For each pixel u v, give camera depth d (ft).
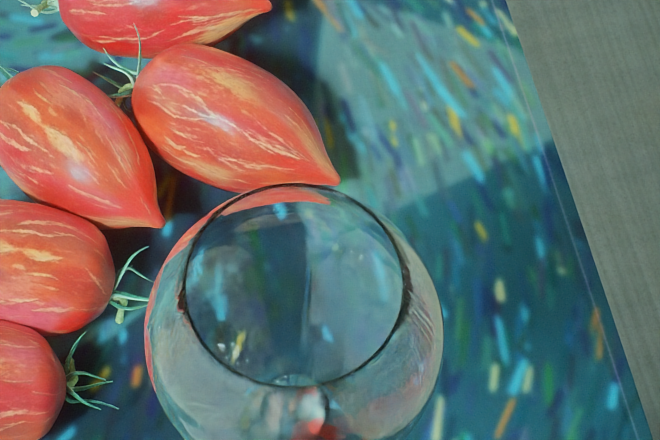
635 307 4.914
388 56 2.405
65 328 2.133
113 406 2.157
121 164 2.162
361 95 2.378
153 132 2.225
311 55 2.405
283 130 2.192
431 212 2.303
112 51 2.330
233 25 2.301
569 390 2.197
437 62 2.402
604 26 5.314
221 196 2.311
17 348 2.056
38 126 2.172
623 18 5.328
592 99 5.203
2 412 2.031
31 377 2.047
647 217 5.036
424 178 2.325
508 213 2.303
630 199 5.060
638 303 4.920
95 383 2.197
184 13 2.264
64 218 2.140
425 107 2.371
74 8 2.298
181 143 2.208
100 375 2.202
